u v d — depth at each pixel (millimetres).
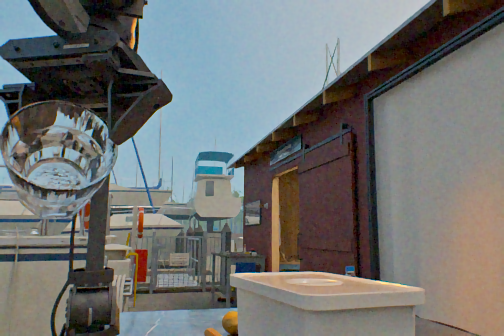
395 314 530
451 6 2267
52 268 3447
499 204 1320
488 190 1357
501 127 1329
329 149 4209
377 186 1998
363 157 3651
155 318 1547
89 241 827
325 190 4256
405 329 534
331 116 4329
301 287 567
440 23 2782
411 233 1733
